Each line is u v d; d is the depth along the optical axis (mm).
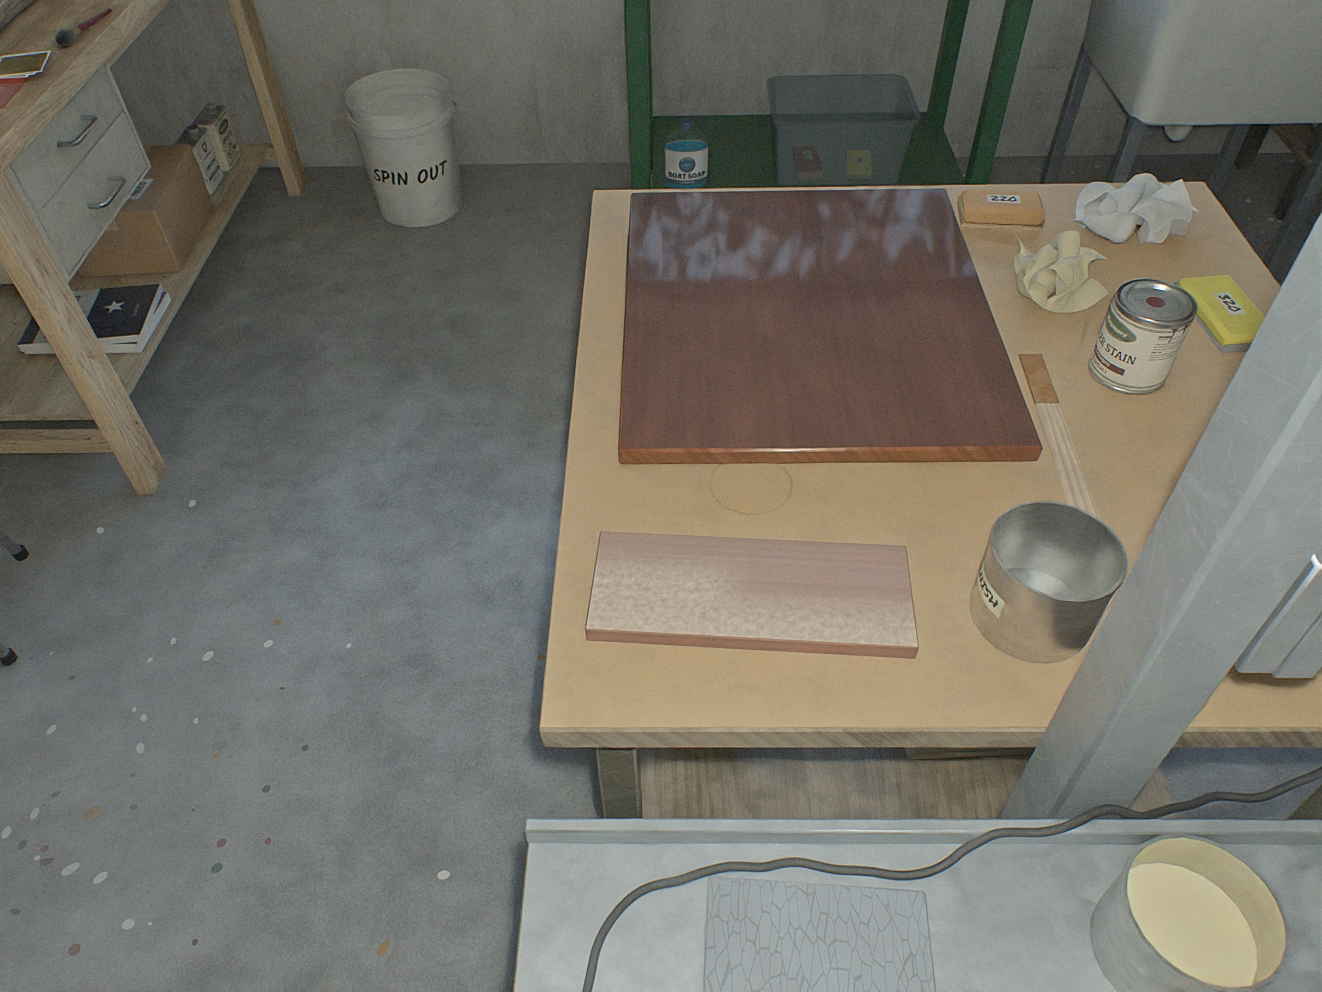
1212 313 1190
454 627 1974
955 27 2847
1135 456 1056
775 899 721
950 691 863
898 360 1111
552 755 1775
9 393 2240
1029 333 1205
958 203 1398
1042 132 3155
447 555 2103
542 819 768
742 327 1158
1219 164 2748
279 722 1834
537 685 1877
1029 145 3187
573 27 2933
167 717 1847
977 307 1175
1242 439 521
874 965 689
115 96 2106
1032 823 757
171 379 2528
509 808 1708
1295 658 615
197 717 1845
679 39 2955
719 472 1054
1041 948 715
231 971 1533
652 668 886
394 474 2274
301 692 1877
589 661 893
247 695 1876
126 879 1637
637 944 723
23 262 1797
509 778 1746
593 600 916
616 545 962
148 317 2361
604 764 975
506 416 2402
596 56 2995
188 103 3118
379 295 2761
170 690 1887
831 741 857
